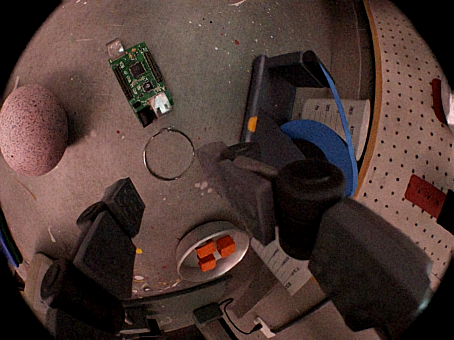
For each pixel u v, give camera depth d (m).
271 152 0.129
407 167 0.107
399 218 0.115
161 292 0.196
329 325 0.173
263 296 0.364
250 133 0.146
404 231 0.100
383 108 0.135
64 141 0.050
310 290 0.259
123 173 0.107
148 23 0.063
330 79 0.095
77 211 0.087
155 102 0.086
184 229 0.168
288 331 0.267
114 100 0.081
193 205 0.162
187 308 0.256
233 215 0.207
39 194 0.054
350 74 0.176
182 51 0.091
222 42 0.103
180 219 0.159
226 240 0.202
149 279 0.169
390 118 0.127
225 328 0.254
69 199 0.080
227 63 0.116
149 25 0.064
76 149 0.074
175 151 0.128
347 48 0.159
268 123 0.129
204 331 0.954
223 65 0.116
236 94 0.136
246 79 0.134
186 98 0.113
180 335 0.962
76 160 0.077
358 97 0.176
